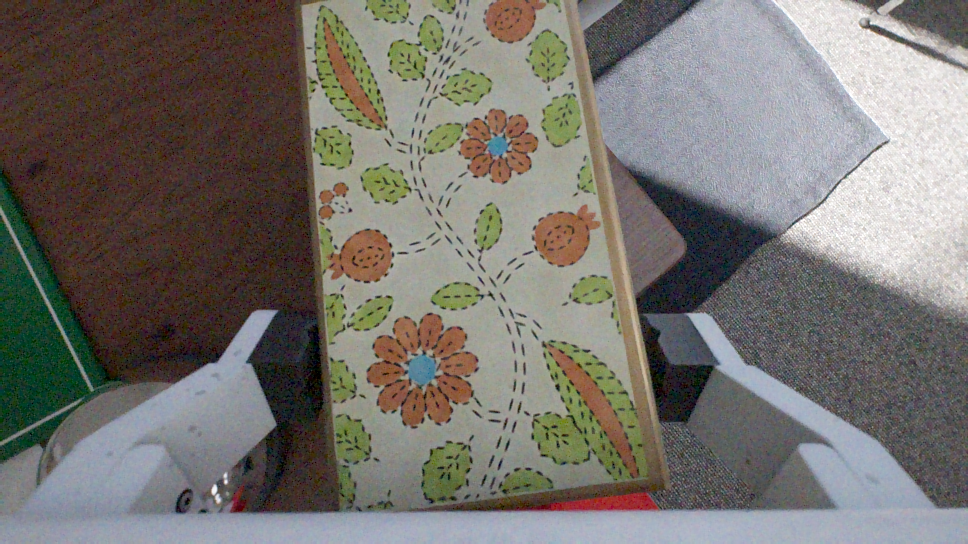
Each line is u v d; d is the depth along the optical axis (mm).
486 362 82
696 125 1055
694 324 88
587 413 79
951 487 1020
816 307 1039
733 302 1029
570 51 90
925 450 1024
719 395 78
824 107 1078
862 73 1097
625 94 1052
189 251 194
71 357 184
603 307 82
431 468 79
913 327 1048
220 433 74
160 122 198
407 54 93
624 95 1052
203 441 71
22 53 197
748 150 1057
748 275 1037
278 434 178
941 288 1060
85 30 200
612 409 79
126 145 196
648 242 206
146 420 64
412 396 82
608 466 77
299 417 85
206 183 197
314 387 85
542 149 87
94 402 150
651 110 1052
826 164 1064
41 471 144
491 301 83
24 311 184
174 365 167
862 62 1100
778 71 1078
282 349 78
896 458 1019
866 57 1102
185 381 71
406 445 80
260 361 76
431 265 85
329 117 92
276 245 196
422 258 86
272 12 205
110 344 189
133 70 199
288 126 201
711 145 1053
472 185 87
